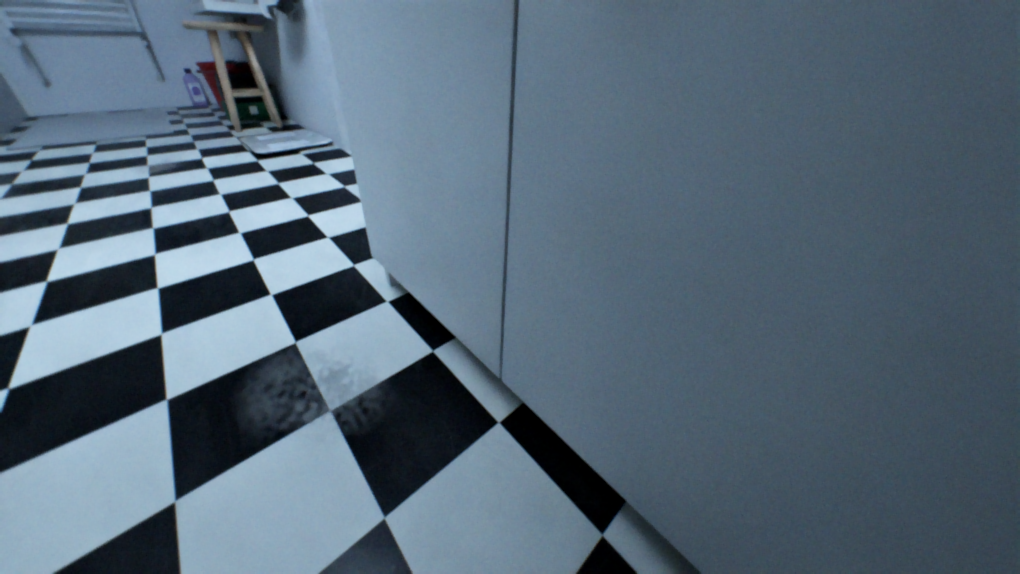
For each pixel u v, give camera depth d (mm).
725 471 215
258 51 2008
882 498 157
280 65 1759
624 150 195
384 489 368
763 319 170
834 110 128
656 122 177
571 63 202
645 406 247
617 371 257
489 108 267
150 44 2034
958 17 102
